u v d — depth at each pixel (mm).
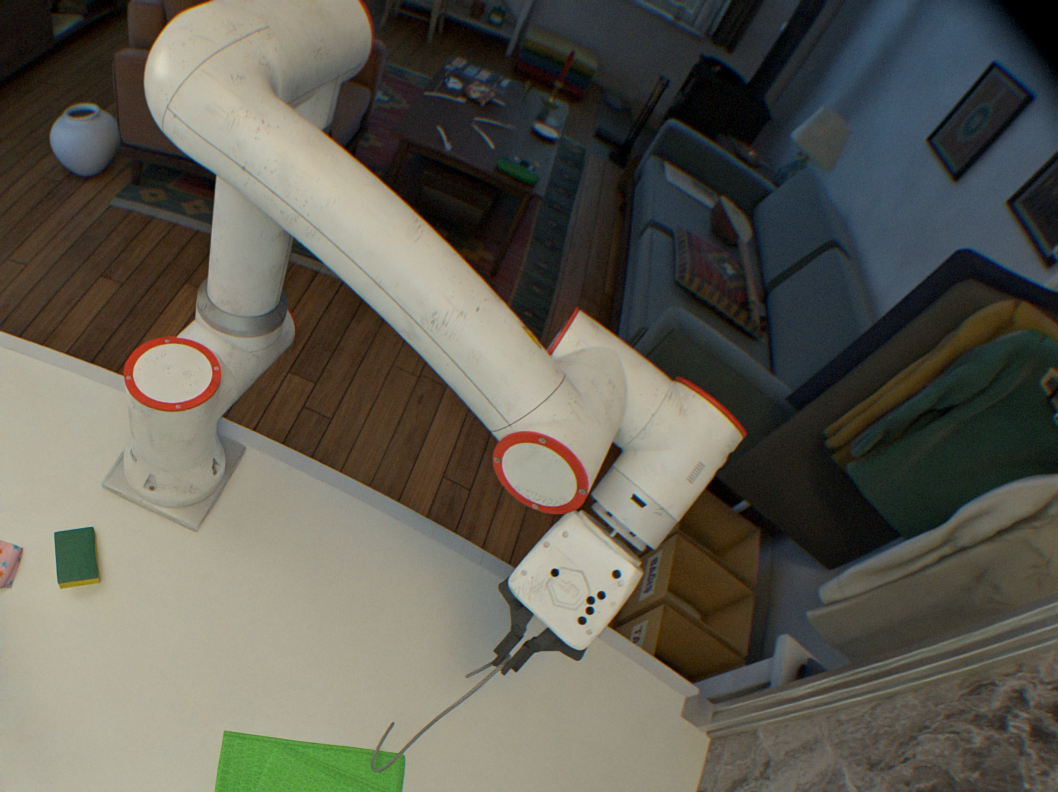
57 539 874
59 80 2339
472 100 1700
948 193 717
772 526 1615
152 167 2137
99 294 1973
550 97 1713
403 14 2638
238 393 762
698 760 835
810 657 930
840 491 1073
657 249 1572
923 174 814
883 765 470
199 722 847
